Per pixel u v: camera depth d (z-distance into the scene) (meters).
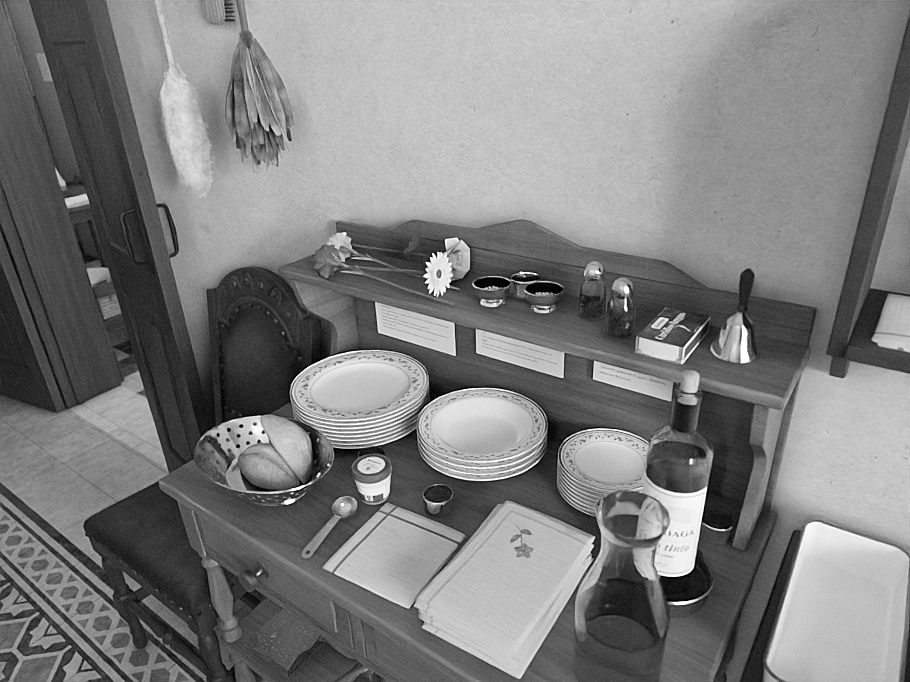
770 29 0.771
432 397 1.327
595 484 0.954
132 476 2.437
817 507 0.966
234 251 1.631
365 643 0.937
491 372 1.210
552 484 1.063
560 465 1.009
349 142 1.251
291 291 1.480
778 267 0.869
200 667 1.482
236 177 1.508
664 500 0.769
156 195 1.752
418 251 1.203
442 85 1.075
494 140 1.056
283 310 1.486
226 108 1.223
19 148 2.512
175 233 1.684
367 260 1.237
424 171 1.168
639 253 0.980
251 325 1.553
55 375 2.815
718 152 0.859
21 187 2.548
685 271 0.948
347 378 1.281
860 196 0.782
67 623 1.835
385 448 1.175
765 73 0.792
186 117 1.387
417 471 1.110
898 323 0.703
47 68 4.230
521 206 1.074
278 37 1.256
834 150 0.779
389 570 0.906
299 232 1.447
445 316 1.005
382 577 0.895
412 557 0.926
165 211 1.657
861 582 0.876
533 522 0.907
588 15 0.891
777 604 0.854
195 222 1.687
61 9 1.504
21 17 4.193
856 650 0.785
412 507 1.028
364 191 1.277
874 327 0.712
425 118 1.122
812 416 0.918
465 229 1.119
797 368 0.797
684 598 0.836
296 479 1.060
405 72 1.110
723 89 0.826
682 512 0.768
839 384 0.880
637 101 0.896
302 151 1.340
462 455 1.023
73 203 3.041
